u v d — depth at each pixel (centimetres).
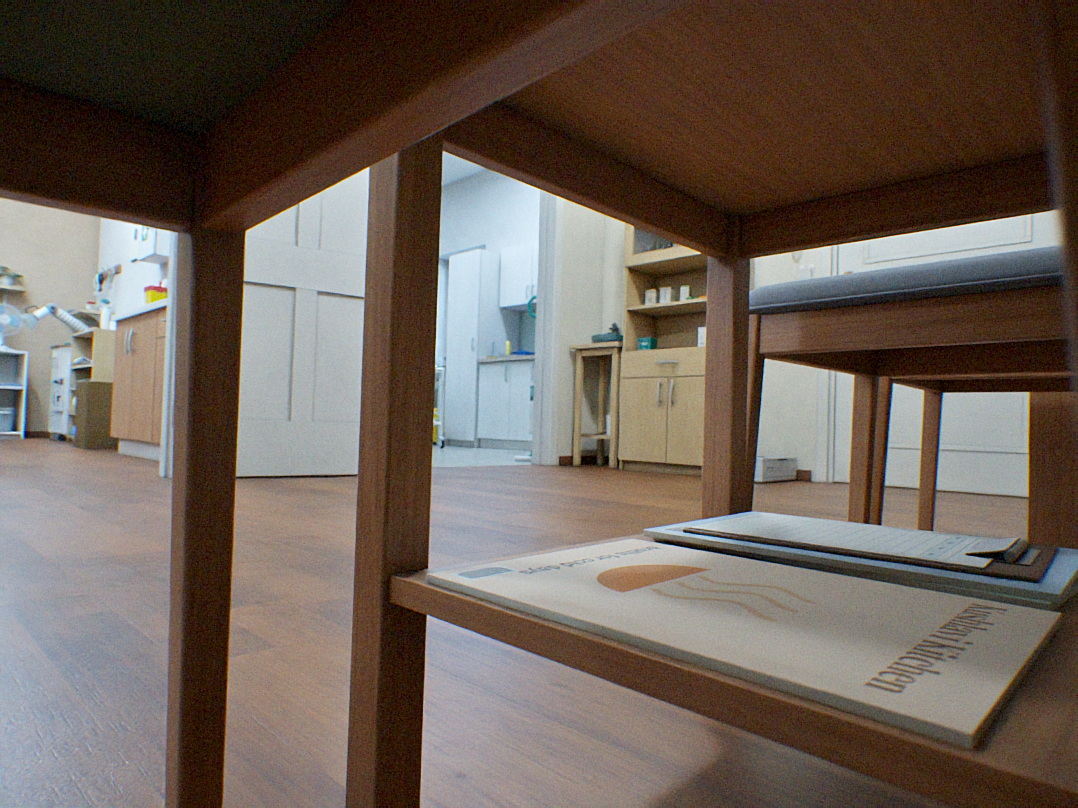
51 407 573.1
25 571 108.3
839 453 351.3
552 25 16.1
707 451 72.9
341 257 301.7
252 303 281.9
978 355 101.3
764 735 23.9
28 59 28.1
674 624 30.3
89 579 104.4
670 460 381.1
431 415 42.7
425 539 42.4
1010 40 39.1
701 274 409.9
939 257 322.6
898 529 56.4
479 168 765.0
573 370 443.1
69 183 31.2
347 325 304.5
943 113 48.1
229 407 36.6
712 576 40.4
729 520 58.8
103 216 33.2
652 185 62.1
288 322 290.1
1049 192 53.8
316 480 278.7
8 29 25.9
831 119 49.6
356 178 307.0
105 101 31.7
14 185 29.8
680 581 38.9
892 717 21.6
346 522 169.3
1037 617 33.4
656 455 387.8
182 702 35.9
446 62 18.8
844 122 50.0
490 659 74.7
